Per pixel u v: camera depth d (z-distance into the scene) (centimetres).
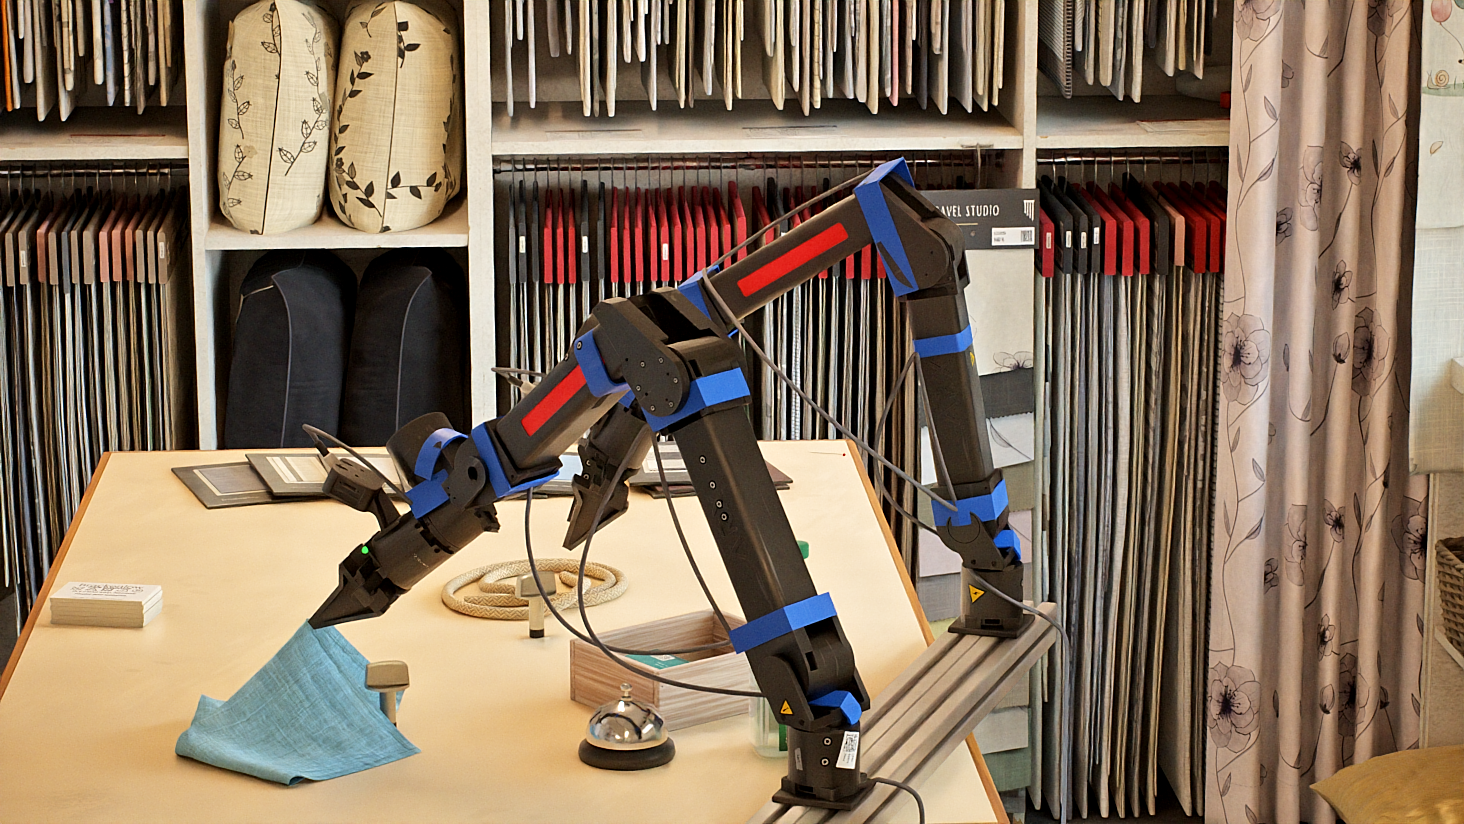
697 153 593.0
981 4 549.1
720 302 348.2
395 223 550.3
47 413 556.9
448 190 558.7
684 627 351.6
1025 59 548.0
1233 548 554.0
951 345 346.7
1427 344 524.0
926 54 552.8
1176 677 583.9
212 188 562.5
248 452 443.5
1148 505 571.2
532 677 352.2
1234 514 552.8
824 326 561.5
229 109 549.3
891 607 376.1
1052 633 361.9
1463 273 522.3
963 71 558.3
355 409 559.3
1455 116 515.5
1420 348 523.6
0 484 555.7
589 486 354.5
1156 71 595.0
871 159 571.1
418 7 549.3
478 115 544.4
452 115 555.1
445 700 345.0
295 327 552.9
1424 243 520.5
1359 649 558.1
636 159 569.3
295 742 328.9
